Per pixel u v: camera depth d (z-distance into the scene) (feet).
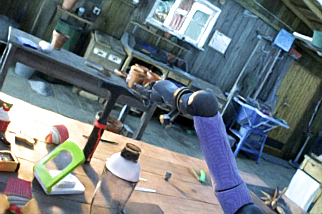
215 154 2.596
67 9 13.692
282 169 22.739
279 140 25.305
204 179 5.092
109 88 3.454
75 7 14.675
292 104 24.678
